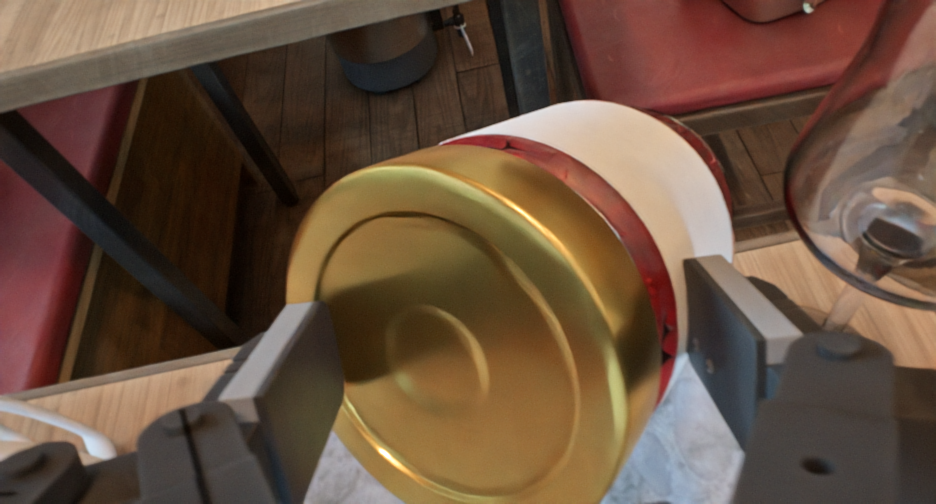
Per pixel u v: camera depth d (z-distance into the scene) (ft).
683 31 2.421
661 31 2.440
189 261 3.271
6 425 0.925
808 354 0.270
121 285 2.679
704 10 2.471
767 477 0.181
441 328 0.378
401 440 0.424
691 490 0.730
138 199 2.936
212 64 3.320
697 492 0.728
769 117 2.322
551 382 0.346
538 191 0.342
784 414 0.207
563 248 0.316
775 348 0.294
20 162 1.914
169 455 0.257
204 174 3.636
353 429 0.441
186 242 3.281
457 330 0.372
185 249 3.257
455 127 4.396
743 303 0.329
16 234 2.436
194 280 3.280
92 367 2.399
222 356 0.936
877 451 0.185
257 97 4.922
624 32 2.470
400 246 0.373
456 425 0.393
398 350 0.402
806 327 0.324
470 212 0.336
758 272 0.878
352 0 1.438
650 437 0.771
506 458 0.380
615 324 0.318
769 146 3.883
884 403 0.232
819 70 2.214
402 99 4.645
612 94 2.290
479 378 0.374
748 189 3.729
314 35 1.495
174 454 0.257
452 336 0.375
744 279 0.357
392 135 4.449
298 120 4.694
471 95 4.554
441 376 0.389
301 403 0.349
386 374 0.412
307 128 4.629
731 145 3.933
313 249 0.406
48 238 2.396
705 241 0.454
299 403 0.346
